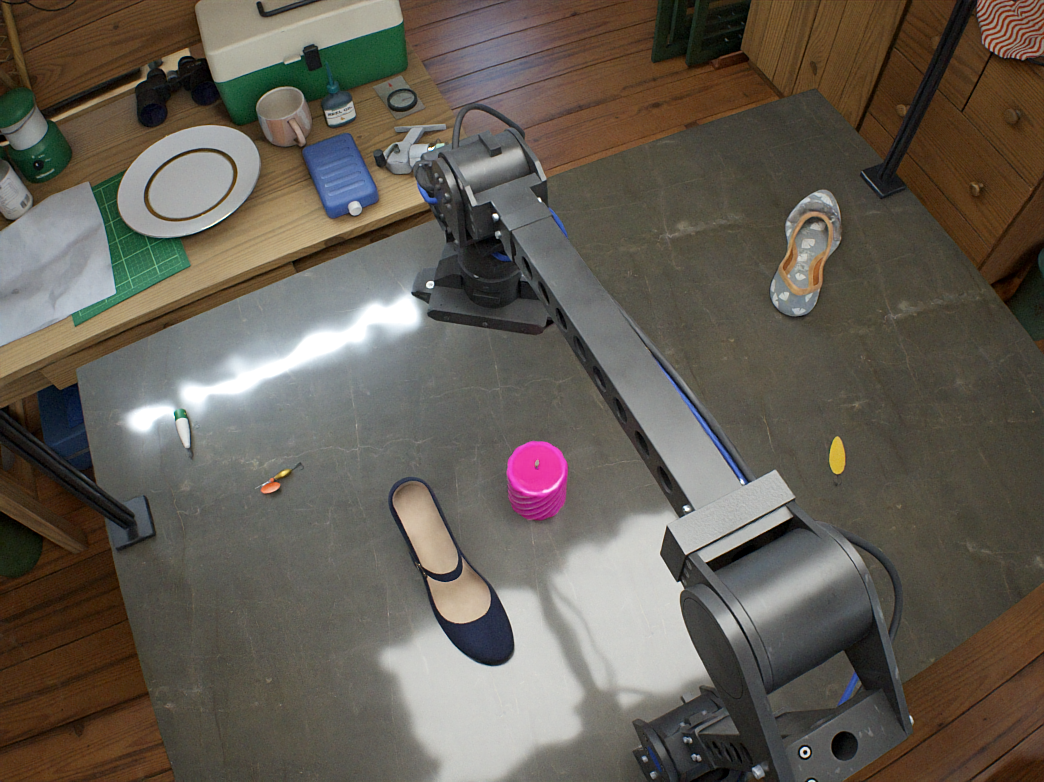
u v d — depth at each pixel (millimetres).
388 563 963
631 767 840
